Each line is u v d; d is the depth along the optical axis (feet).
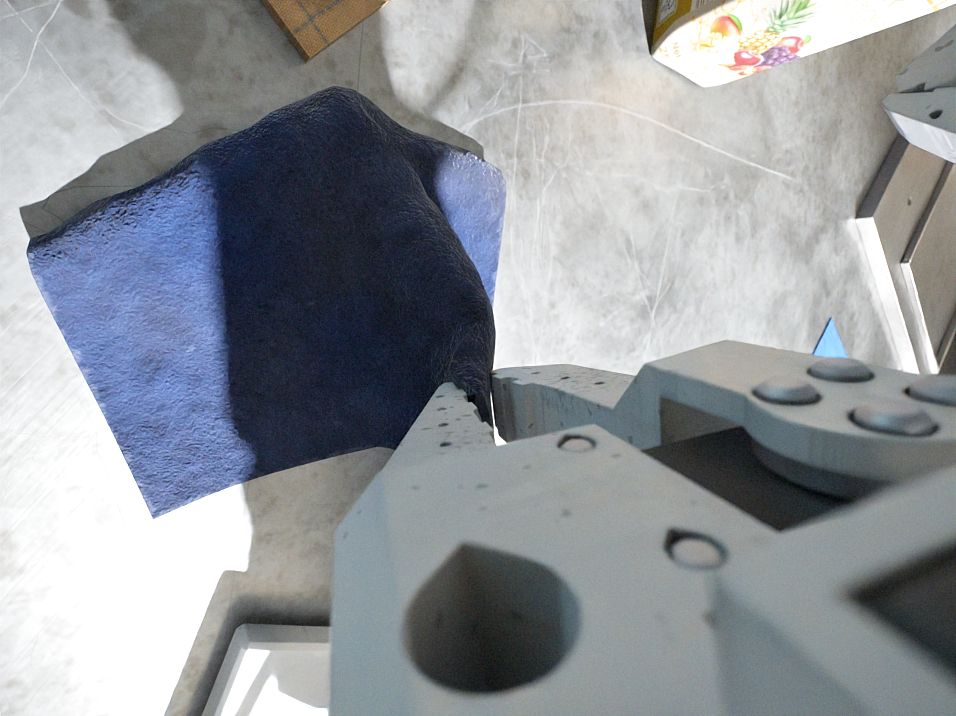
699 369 0.214
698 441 0.203
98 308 0.369
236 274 0.407
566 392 0.308
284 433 0.448
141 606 0.431
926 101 0.328
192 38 0.403
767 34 0.586
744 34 0.593
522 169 0.597
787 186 0.933
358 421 0.449
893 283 1.185
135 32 0.383
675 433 0.235
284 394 0.442
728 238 0.848
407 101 0.509
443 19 0.519
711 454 0.192
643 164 0.711
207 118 0.415
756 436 0.174
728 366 0.213
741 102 0.822
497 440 0.625
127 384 0.396
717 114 0.791
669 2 0.656
